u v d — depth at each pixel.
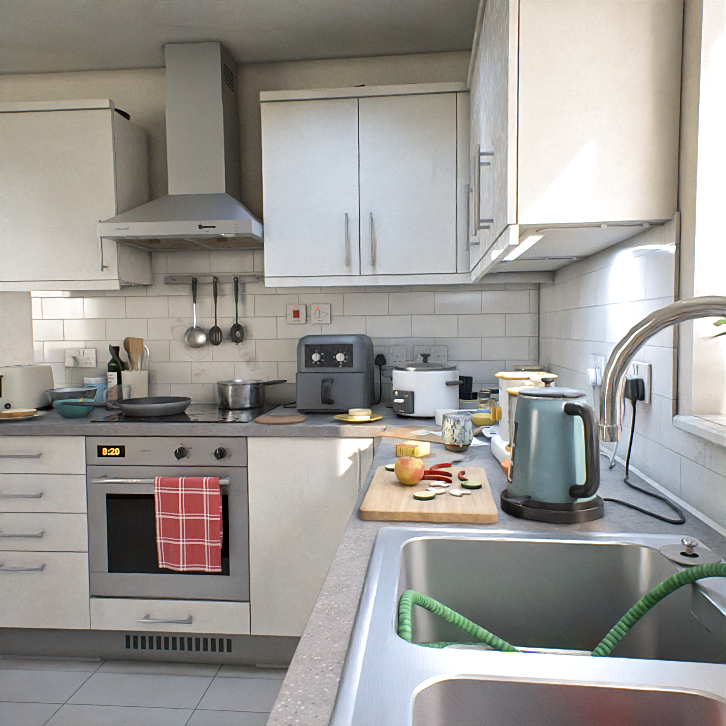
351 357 2.345
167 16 2.311
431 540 0.989
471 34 2.471
